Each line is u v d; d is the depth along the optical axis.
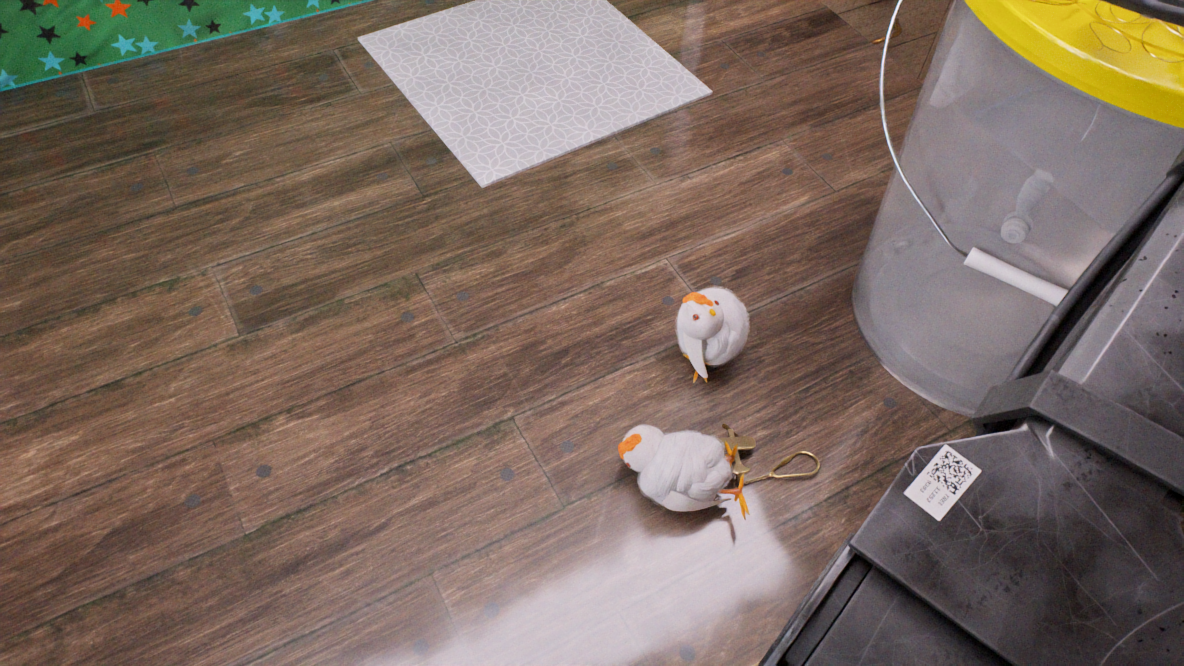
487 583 0.688
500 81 1.083
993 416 0.253
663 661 0.657
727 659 0.660
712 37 1.169
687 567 0.704
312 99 1.051
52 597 0.667
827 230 0.951
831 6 1.776
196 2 1.071
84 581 0.676
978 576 0.222
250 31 1.130
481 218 0.939
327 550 0.700
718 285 0.894
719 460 0.710
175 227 0.911
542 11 1.182
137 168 0.963
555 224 0.938
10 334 0.817
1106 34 0.547
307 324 0.840
